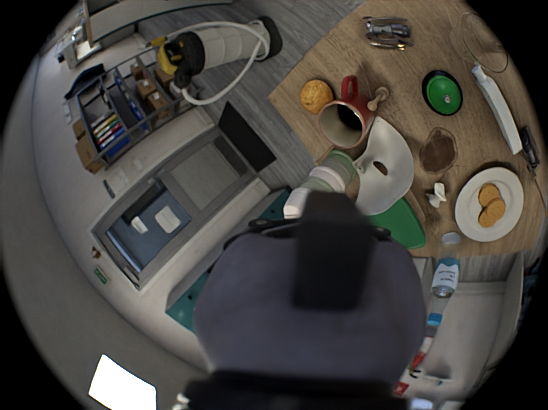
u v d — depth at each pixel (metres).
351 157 0.353
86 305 0.786
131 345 0.957
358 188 0.402
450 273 0.194
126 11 0.222
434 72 0.119
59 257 0.755
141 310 1.370
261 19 0.704
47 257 0.546
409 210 0.263
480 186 0.148
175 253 1.701
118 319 1.124
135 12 0.277
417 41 0.105
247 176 2.240
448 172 0.203
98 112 1.271
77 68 0.844
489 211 0.137
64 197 1.008
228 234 1.925
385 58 0.166
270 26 0.725
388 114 0.234
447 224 0.255
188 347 1.531
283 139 1.504
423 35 0.089
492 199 0.127
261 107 1.384
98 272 1.154
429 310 1.019
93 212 1.250
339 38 0.186
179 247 1.733
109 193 1.377
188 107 1.929
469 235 0.199
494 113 0.064
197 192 1.927
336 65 0.231
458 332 0.551
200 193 1.943
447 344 0.562
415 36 0.101
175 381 0.948
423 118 0.189
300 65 0.273
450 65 0.091
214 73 1.385
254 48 0.783
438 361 0.498
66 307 0.487
